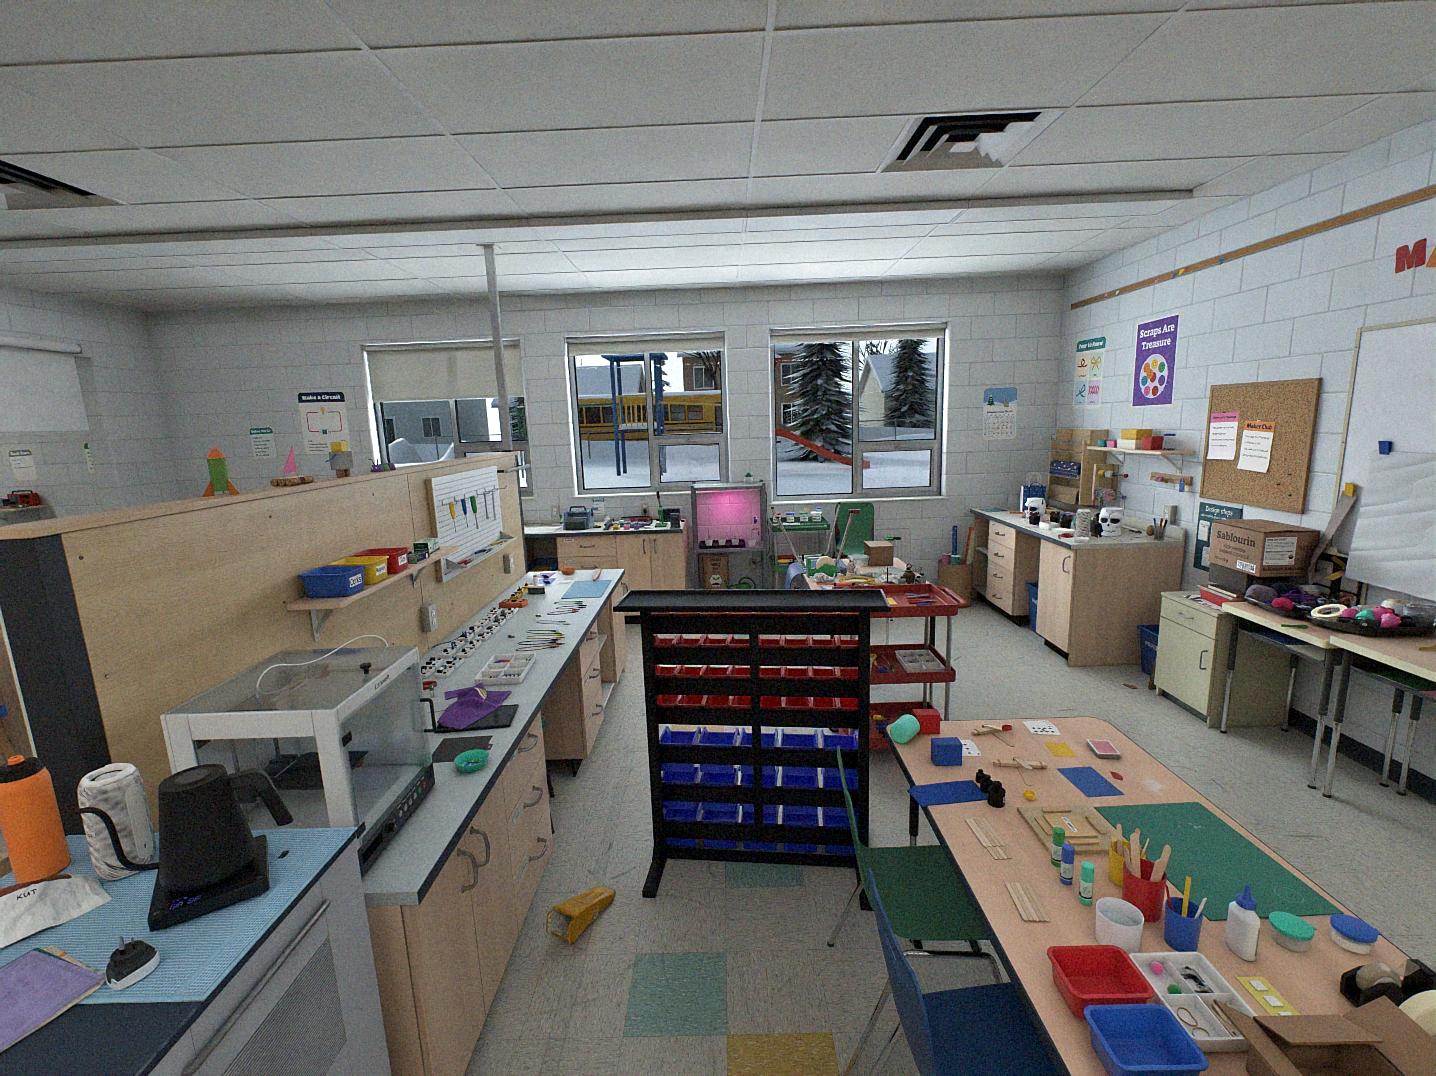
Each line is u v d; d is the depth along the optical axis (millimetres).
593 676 3428
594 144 2728
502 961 2026
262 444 6102
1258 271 3709
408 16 1841
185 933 1054
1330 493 3316
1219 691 3561
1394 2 1940
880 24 1962
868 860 2012
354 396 6018
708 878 2569
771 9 1863
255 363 5968
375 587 2275
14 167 3197
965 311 5824
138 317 5830
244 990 1014
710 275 5287
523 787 2287
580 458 6229
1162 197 3598
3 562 1322
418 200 3315
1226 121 2733
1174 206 3720
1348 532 3212
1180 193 3593
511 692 2514
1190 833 1610
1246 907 1234
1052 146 2928
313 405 6032
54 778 1410
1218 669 3538
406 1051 1532
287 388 6009
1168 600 3866
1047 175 3292
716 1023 1951
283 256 4258
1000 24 1977
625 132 2626
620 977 2125
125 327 5699
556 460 6106
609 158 2878
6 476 6185
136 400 5782
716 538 6227
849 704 2682
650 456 6219
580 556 6171
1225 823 1643
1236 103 2571
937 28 1993
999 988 1557
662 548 5643
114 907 1119
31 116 2323
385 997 1505
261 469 6148
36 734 1392
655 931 2311
